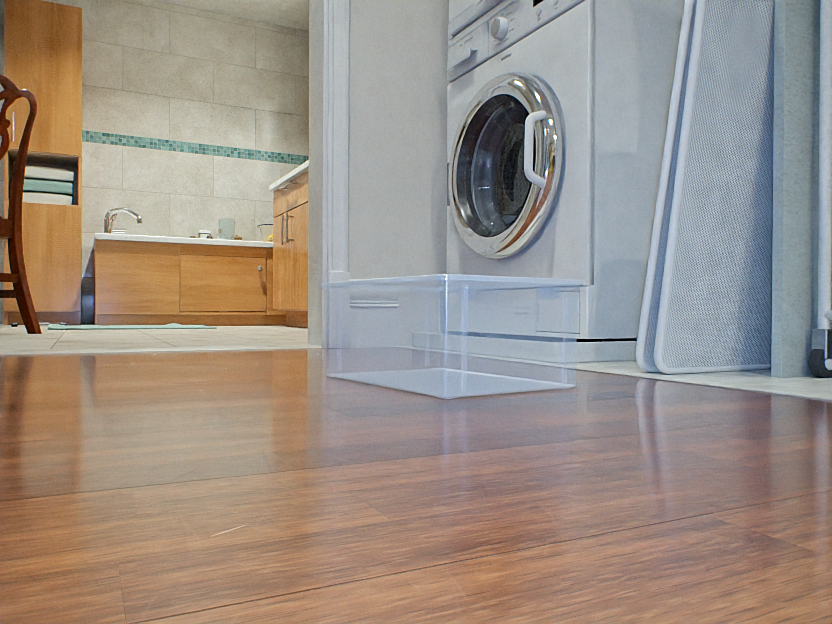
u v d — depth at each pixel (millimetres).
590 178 1369
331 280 1774
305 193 3447
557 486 391
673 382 971
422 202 1922
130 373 1057
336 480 402
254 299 4120
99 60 4428
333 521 324
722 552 285
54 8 3994
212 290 4005
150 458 458
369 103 1846
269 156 4946
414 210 1911
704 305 1091
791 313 1050
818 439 541
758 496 372
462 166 1760
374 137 1853
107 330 3102
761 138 1091
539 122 1436
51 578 253
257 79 4902
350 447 498
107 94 4451
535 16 1518
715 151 1049
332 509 343
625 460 460
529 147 1401
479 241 1652
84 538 298
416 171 1913
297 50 5036
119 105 4485
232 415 645
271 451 483
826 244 1038
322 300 1788
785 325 1044
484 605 232
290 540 297
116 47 4474
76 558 274
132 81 4520
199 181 4722
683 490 384
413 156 1908
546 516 334
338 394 810
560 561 274
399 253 1891
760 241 1129
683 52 1022
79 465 436
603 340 2186
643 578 257
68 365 1199
